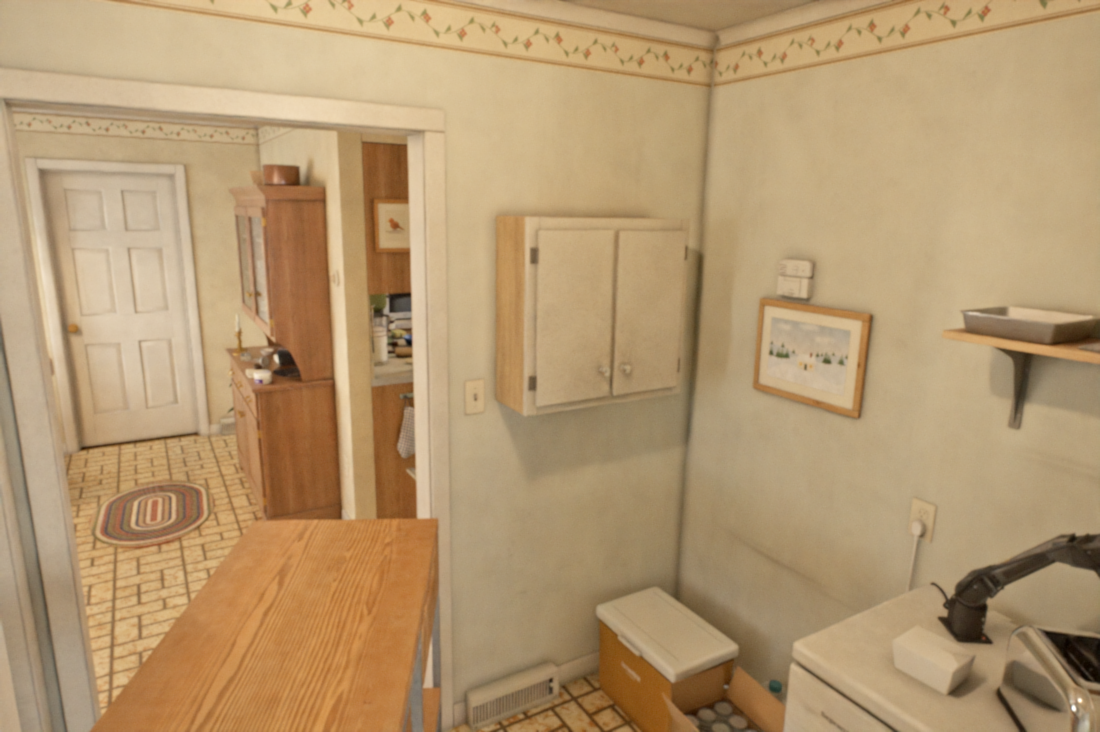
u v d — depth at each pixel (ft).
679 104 7.981
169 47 5.377
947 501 6.199
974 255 5.791
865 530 6.956
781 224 7.479
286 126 6.176
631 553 9.055
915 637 4.963
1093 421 5.175
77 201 15.961
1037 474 5.541
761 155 7.621
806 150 7.113
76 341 16.495
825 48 6.804
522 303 6.772
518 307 6.852
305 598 4.919
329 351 12.701
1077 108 5.067
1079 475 5.289
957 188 5.856
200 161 16.808
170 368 17.656
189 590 10.874
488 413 7.515
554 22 6.978
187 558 11.853
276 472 12.616
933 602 5.827
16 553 5.360
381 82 6.241
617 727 8.156
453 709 8.056
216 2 5.473
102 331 16.724
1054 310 5.324
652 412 8.739
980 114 5.642
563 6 6.893
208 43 5.503
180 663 4.198
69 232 15.995
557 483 8.195
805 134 7.104
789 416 7.645
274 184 12.419
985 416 5.843
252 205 12.879
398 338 15.973
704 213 8.466
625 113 7.631
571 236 6.725
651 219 7.246
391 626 4.609
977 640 5.284
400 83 6.328
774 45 7.324
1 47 4.875
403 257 11.997
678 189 8.226
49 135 15.230
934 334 6.151
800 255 7.306
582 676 8.998
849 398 6.913
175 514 13.466
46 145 15.238
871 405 6.759
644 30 7.498
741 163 7.879
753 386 7.983
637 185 7.910
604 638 8.545
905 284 6.337
